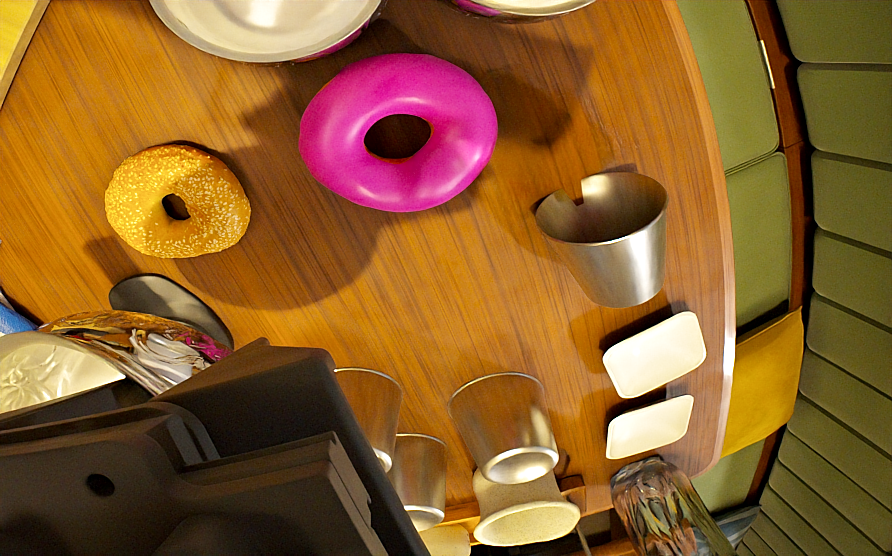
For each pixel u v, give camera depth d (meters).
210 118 0.291
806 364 0.534
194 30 0.257
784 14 0.422
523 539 0.280
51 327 0.125
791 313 0.513
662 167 0.267
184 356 0.110
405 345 0.320
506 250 0.293
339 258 0.307
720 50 0.484
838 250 0.444
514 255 0.294
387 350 0.323
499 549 0.914
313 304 0.318
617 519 1.083
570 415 0.326
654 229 0.212
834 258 0.454
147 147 0.301
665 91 0.255
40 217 0.324
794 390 0.499
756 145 0.509
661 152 0.265
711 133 0.257
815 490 0.473
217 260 0.317
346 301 0.315
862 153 0.377
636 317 0.297
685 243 0.278
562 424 0.329
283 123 0.287
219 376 0.055
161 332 0.118
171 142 0.298
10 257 0.338
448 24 0.261
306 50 0.220
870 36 0.312
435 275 0.303
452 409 0.323
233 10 0.271
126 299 0.325
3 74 0.283
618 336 0.302
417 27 0.264
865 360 0.395
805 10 0.386
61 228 0.324
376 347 0.323
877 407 0.361
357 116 0.244
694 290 0.286
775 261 0.543
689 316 0.274
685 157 0.263
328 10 0.266
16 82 0.299
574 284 0.295
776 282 0.551
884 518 0.280
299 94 0.282
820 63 0.409
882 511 0.291
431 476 0.302
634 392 0.296
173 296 0.321
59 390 0.159
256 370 0.051
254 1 0.269
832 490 0.420
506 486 0.298
